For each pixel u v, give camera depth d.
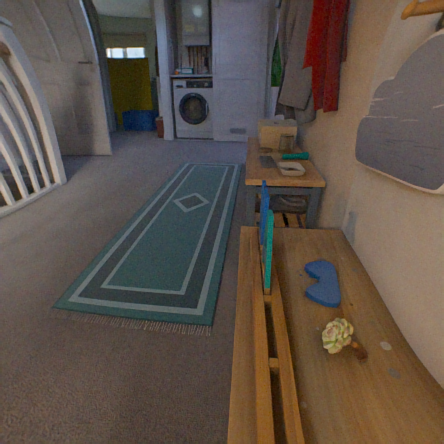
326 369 0.398
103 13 6.539
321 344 0.440
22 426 0.699
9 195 1.764
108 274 1.203
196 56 4.119
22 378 0.786
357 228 0.677
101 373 0.784
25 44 2.699
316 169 1.217
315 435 0.321
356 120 0.773
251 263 0.602
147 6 5.736
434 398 0.372
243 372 0.396
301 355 0.422
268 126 1.445
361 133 0.602
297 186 1.058
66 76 2.776
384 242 0.538
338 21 0.803
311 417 0.337
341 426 0.331
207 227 1.605
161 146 3.641
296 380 0.384
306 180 1.011
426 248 0.403
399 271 0.475
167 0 3.471
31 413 0.714
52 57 2.710
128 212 1.792
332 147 0.997
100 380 0.765
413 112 0.405
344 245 0.717
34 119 2.002
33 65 2.764
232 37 3.362
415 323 0.420
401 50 0.500
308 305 0.521
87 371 0.788
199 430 0.655
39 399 0.735
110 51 7.152
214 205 1.896
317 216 1.168
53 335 0.901
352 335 0.455
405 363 0.406
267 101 3.728
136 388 0.748
